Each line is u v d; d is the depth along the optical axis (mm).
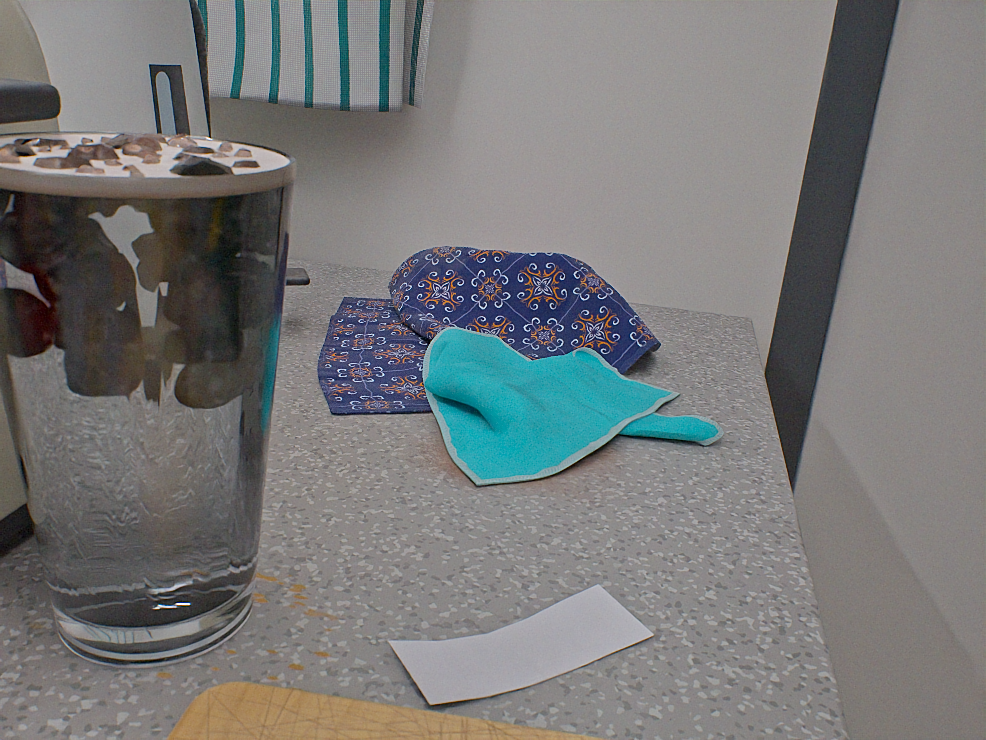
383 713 236
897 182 675
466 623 305
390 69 649
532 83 695
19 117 260
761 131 674
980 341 701
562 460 419
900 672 807
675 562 352
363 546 345
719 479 425
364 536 352
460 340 512
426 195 741
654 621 314
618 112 690
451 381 460
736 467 439
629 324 553
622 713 270
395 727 232
